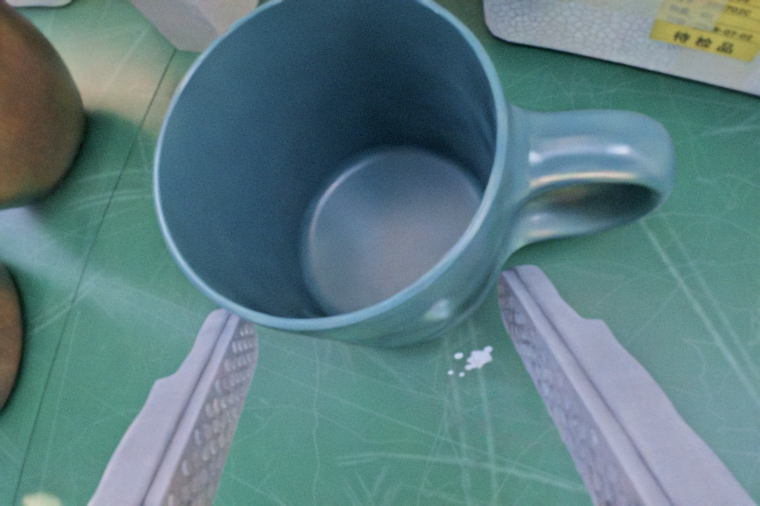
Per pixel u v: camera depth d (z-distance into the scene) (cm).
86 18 29.5
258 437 19.9
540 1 17.7
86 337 23.3
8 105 19.2
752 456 14.9
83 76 28.0
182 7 21.5
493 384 18.0
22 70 19.7
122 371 22.3
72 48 29.1
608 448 7.2
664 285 17.2
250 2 25.0
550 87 20.1
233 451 20.0
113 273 23.8
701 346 16.3
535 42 20.2
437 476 17.7
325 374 19.8
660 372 16.5
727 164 17.5
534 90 20.3
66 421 22.6
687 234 17.3
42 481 22.2
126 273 23.5
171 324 22.2
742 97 17.8
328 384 19.7
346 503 18.3
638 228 17.9
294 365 20.2
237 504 19.4
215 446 9.9
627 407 7.6
